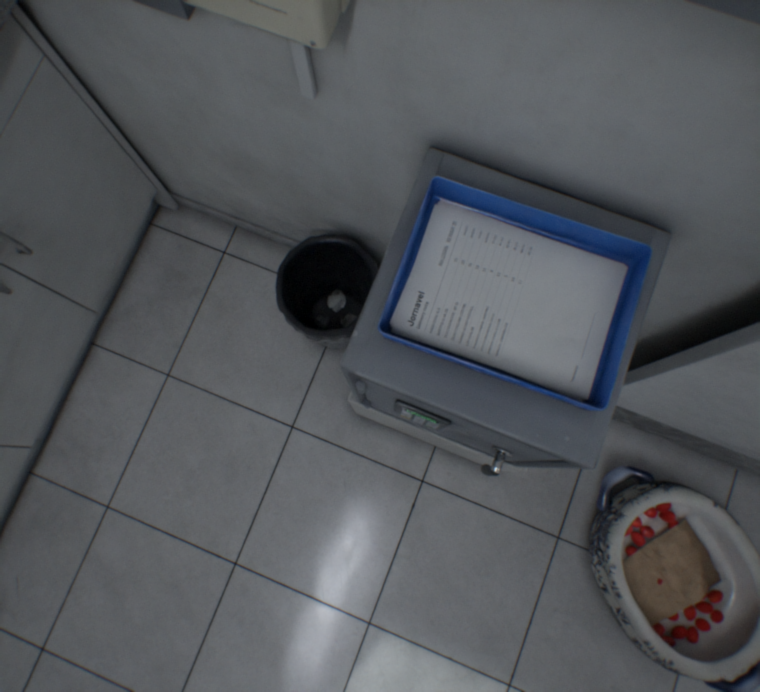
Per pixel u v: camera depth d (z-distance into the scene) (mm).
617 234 848
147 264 1822
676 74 640
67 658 1622
